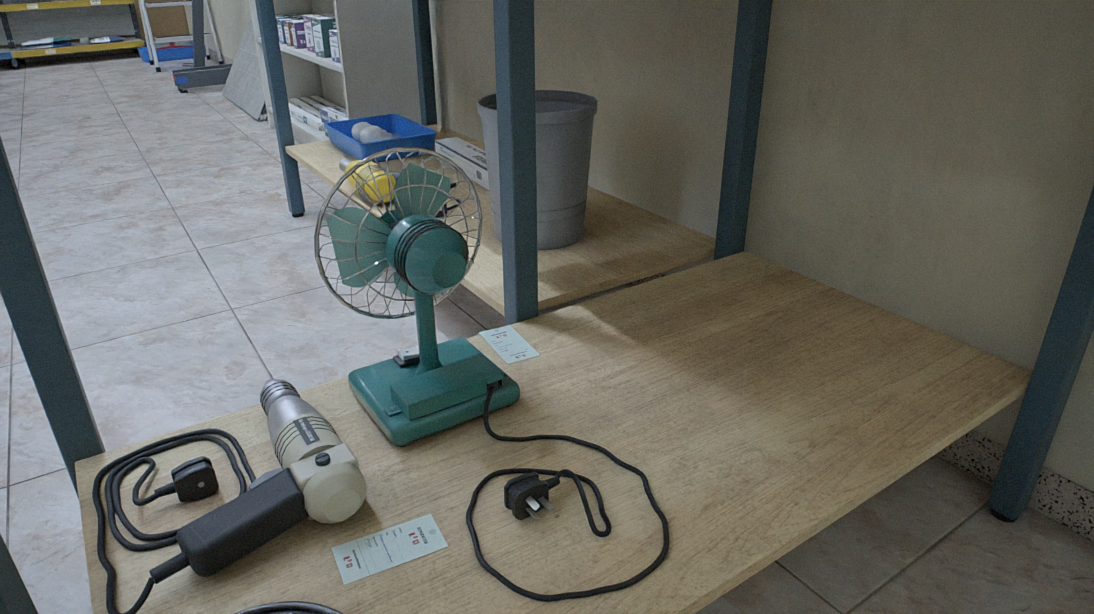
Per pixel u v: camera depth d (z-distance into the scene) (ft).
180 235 6.685
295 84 10.586
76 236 6.690
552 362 3.222
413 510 2.377
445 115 7.596
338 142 6.584
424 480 2.511
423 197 2.776
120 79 15.146
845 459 2.596
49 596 2.916
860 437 2.711
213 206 7.436
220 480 2.509
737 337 3.416
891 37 3.381
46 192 7.952
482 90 6.803
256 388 4.341
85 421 2.575
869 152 3.633
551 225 4.331
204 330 5.006
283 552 2.208
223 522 2.116
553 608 2.018
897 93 3.428
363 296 5.484
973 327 3.401
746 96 3.918
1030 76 2.922
